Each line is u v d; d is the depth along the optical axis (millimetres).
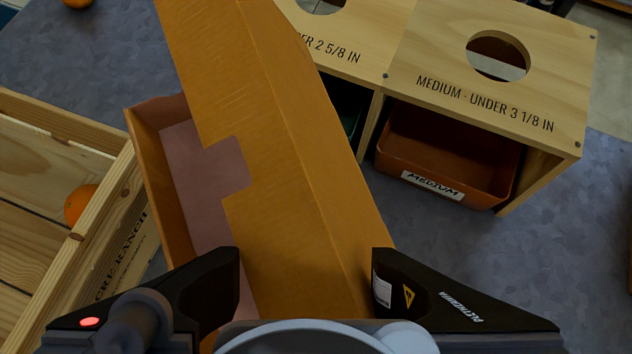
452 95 491
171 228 365
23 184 627
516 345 116
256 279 187
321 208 180
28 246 590
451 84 497
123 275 532
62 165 643
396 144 689
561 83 506
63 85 712
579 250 631
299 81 260
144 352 102
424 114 715
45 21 768
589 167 691
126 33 762
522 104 490
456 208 651
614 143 712
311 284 177
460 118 488
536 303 597
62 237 598
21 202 616
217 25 210
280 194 187
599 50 1932
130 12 783
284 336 86
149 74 728
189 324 122
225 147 425
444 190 620
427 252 620
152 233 572
